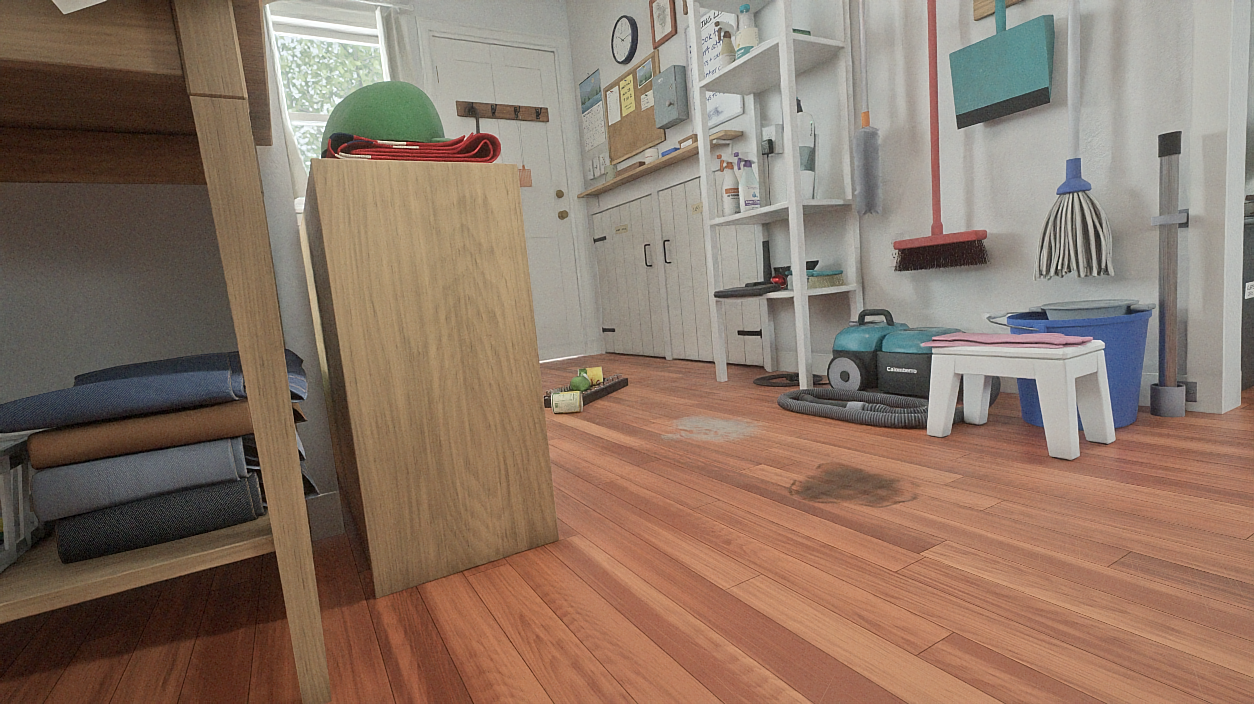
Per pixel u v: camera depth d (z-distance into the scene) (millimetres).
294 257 1096
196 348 1030
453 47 3528
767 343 2595
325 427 1135
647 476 1317
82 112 827
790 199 2002
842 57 2079
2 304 910
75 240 947
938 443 1358
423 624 791
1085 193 1496
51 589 539
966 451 1284
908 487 1109
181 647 797
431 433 902
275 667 728
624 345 3811
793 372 2528
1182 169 1397
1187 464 1100
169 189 1002
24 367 925
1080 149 1559
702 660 659
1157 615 668
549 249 3900
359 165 835
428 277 889
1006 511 968
